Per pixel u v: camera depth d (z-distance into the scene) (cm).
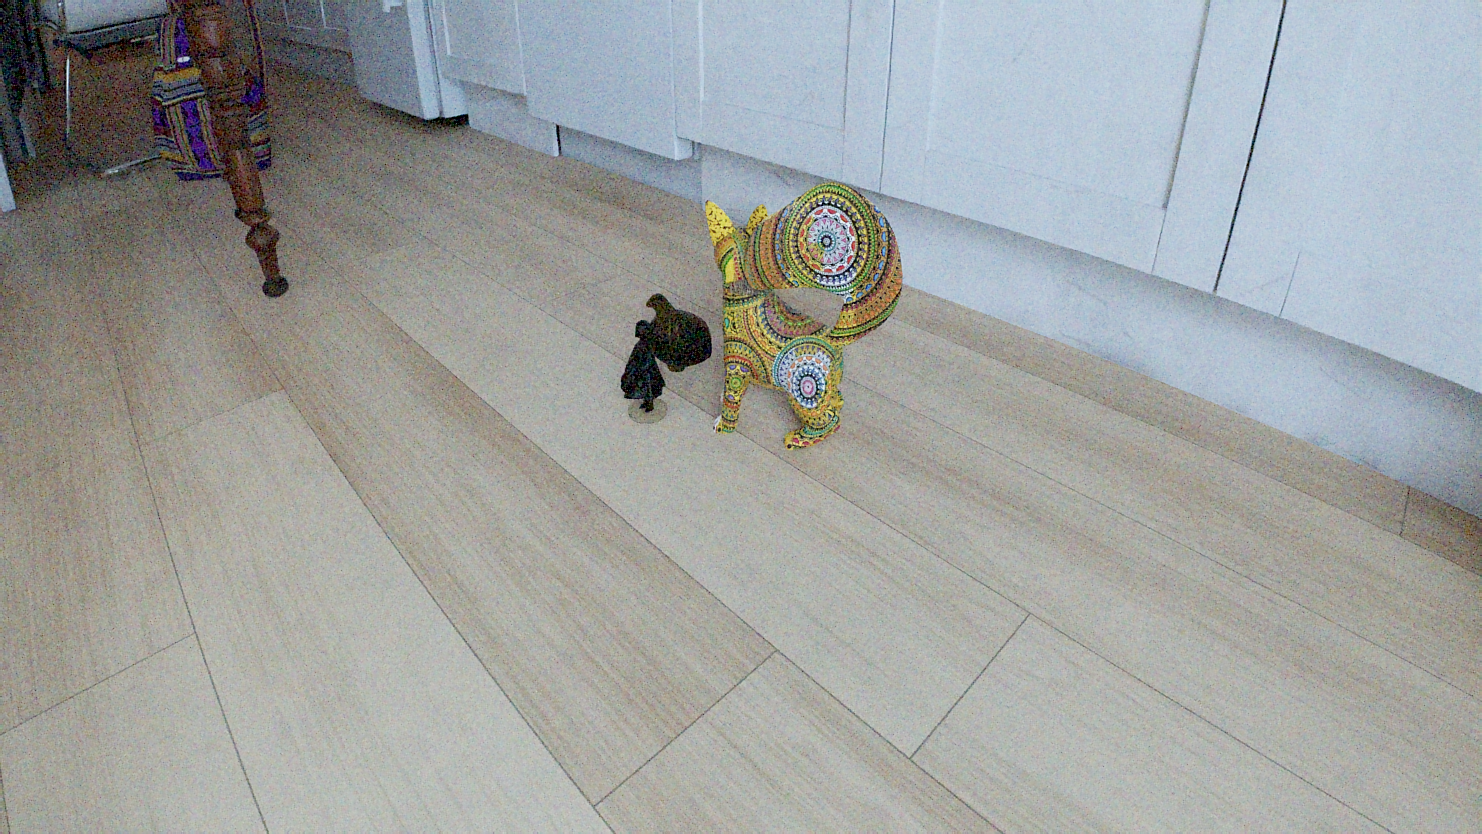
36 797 47.8
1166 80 81.5
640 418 90.9
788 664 61.4
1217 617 64.4
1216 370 92.9
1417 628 61.5
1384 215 69.3
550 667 61.2
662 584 68.9
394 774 52.7
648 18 141.6
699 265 133.0
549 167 187.0
